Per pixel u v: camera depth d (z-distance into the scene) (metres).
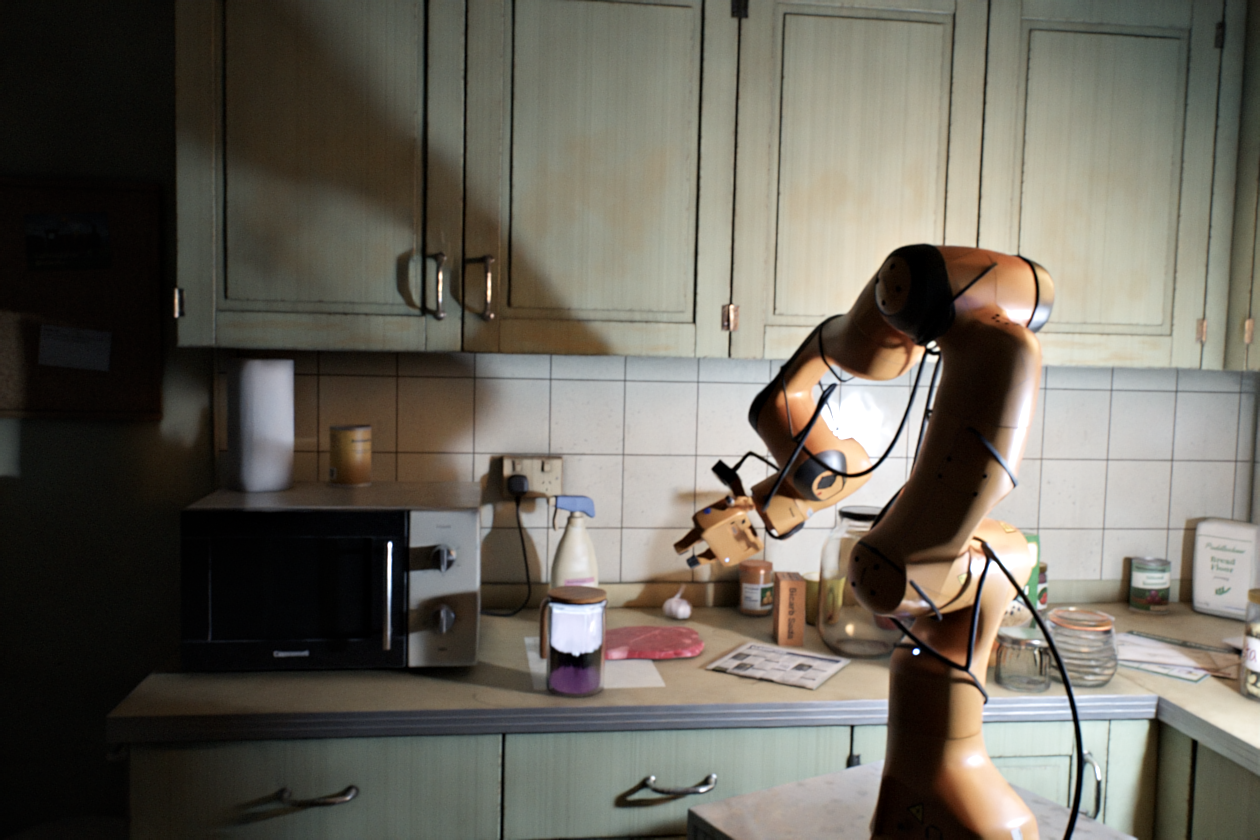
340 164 1.762
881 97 1.871
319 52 1.744
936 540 1.192
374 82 1.759
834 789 1.427
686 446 2.194
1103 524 2.327
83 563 2.064
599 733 1.601
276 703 1.570
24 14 1.978
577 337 1.832
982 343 1.166
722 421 2.200
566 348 1.831
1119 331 1.966
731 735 1.628
